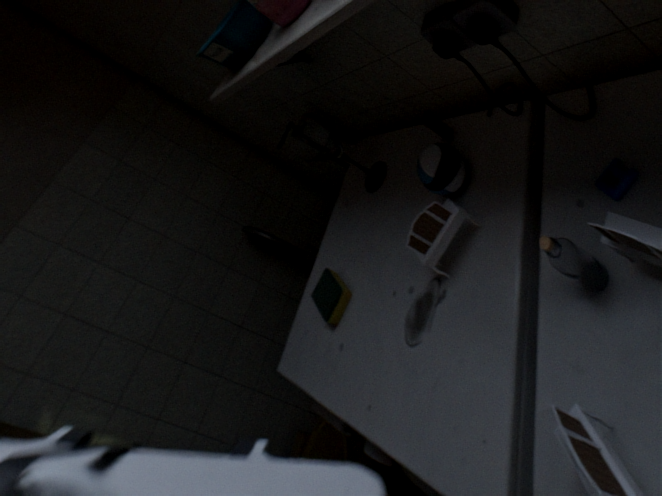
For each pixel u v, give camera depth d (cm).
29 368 119.8
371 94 107.5
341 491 13.6
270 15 71.2
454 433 51.6
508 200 66.4
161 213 153.6
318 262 97.5
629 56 66.7
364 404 64.2
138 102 163.8
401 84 98.4
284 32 71.1
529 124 73.1
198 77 143.3
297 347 84.8
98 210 143.3
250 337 154.2
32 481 10.8
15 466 11.0
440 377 57.4
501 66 80.1
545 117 70.9
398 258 77.7
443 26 70.3
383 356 66.9
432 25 71.5
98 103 156.0
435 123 85.9
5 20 149.6
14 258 126.9
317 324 84.3
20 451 14.6
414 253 75.3
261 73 74.2
